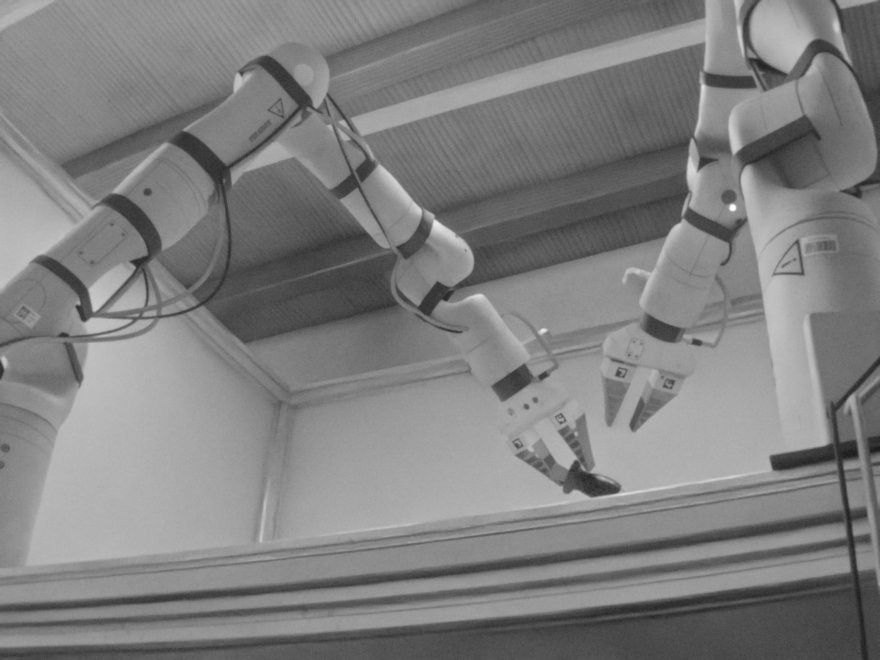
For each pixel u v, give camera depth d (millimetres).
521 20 2195
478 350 1343
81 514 1843
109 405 1979
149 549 2002
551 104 2527
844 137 715
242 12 2328
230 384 2387
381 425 2421
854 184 753
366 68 2337
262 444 2463
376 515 2293
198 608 725
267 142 1163
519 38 2238
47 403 992
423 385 2432
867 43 2274
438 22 2293
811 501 568
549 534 630
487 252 3033
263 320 3392
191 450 2199
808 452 588
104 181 2704
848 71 763
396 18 2327
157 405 2120
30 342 947
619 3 2136
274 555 729
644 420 1305
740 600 587
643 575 608
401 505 2279
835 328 627
